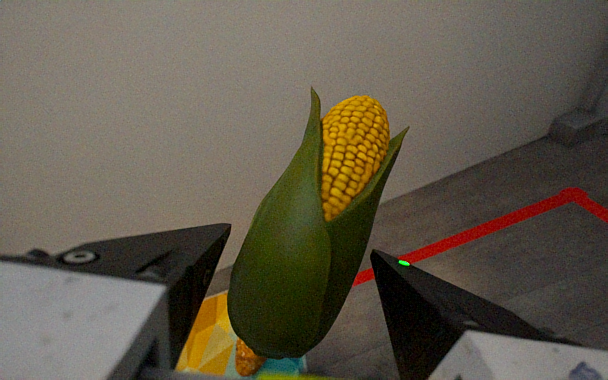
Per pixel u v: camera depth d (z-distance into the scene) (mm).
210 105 253
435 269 317
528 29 274
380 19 236
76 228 317
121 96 231
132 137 257
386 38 248
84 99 226
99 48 205
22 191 270
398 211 395
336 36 237
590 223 292
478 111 334
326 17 225
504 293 275
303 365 294
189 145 277
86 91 222
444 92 303
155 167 285
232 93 250
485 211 346
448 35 259
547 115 366
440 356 68
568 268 271
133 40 206
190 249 79
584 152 354
